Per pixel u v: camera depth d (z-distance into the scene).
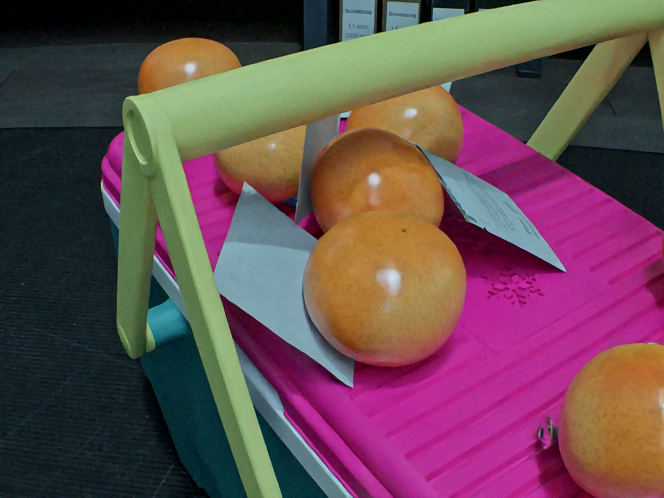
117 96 1.260
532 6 0.349
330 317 0.304
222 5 1.615
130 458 0.674
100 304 0.838
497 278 0.384
